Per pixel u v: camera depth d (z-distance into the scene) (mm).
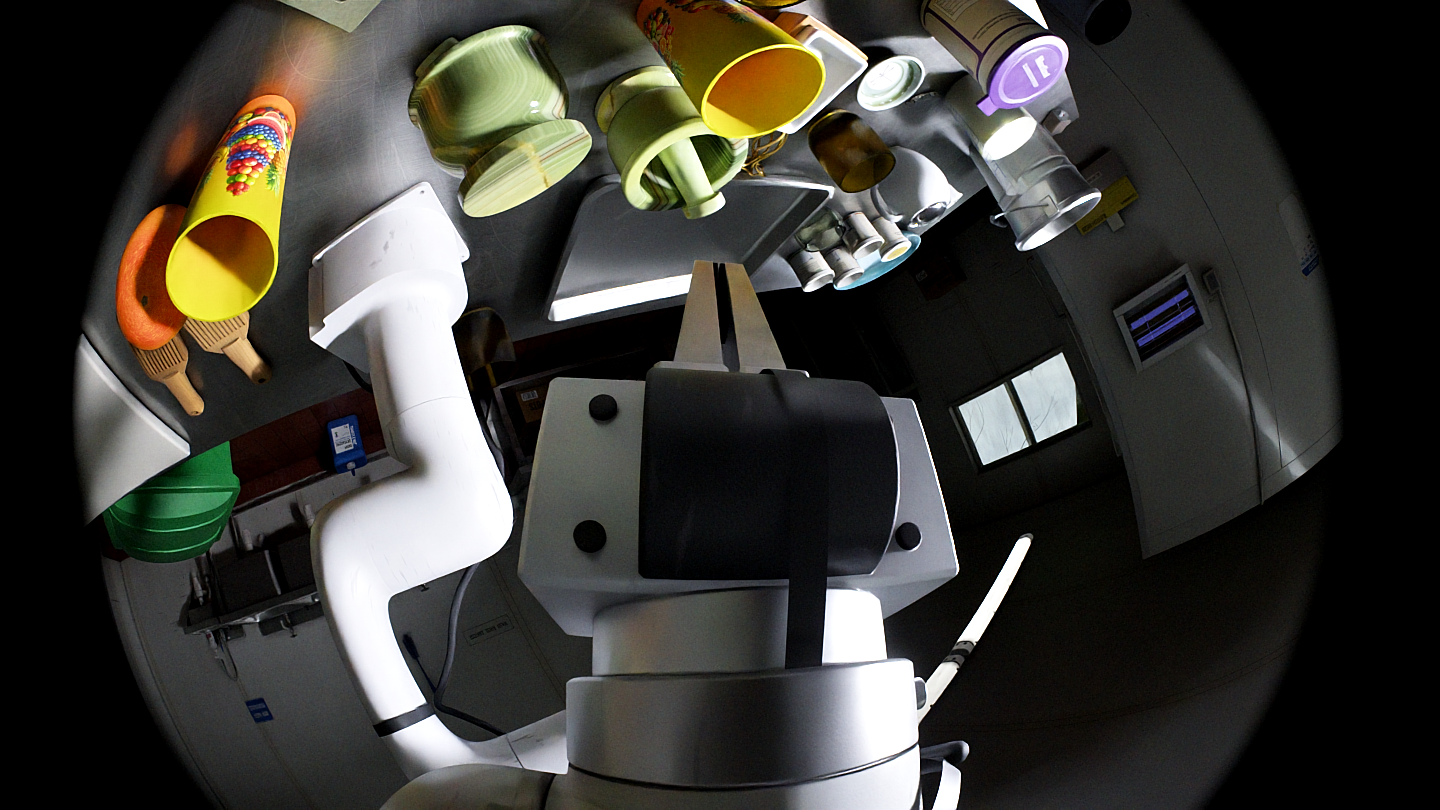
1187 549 1358
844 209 709
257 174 100
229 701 987
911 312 4473
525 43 179
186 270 89
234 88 68
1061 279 1362
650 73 283
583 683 73
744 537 77
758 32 179
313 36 91
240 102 82
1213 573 991
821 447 78
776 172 526
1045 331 3359
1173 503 1079
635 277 641
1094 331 1305
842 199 669
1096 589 1903
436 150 191
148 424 159
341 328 277
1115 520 2389
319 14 77
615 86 285
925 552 89
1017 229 598
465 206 211
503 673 2353
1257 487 638
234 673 1144
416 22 140
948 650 2521
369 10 103
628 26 234
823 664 70
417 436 270
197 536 478
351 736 1560
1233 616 640
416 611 2220
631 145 280
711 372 92
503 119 186
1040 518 3490
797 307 4495
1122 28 495
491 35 162
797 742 56
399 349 278
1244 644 449
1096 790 639
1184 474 1023
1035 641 1942
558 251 491
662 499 74
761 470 77
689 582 81
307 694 1502
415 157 252
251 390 320
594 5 201
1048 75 243
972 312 3929
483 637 2385
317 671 1632
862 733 59
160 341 99
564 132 198
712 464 76
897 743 60
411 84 186
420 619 2214
